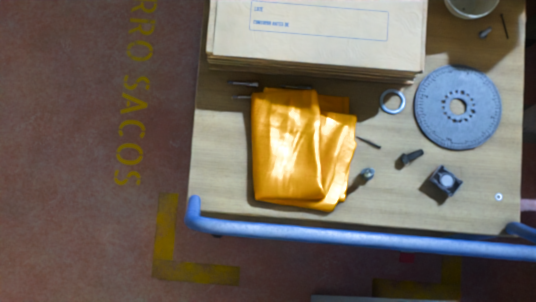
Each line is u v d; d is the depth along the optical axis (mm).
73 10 2316
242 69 1623
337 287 2203
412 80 1603
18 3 2319
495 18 1650
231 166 1605
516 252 1252
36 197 2238
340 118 1612
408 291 2201
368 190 1598
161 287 2203
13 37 2304
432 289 2202
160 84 2285
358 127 1617
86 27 2308
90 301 2197
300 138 1596
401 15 1548
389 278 2207
